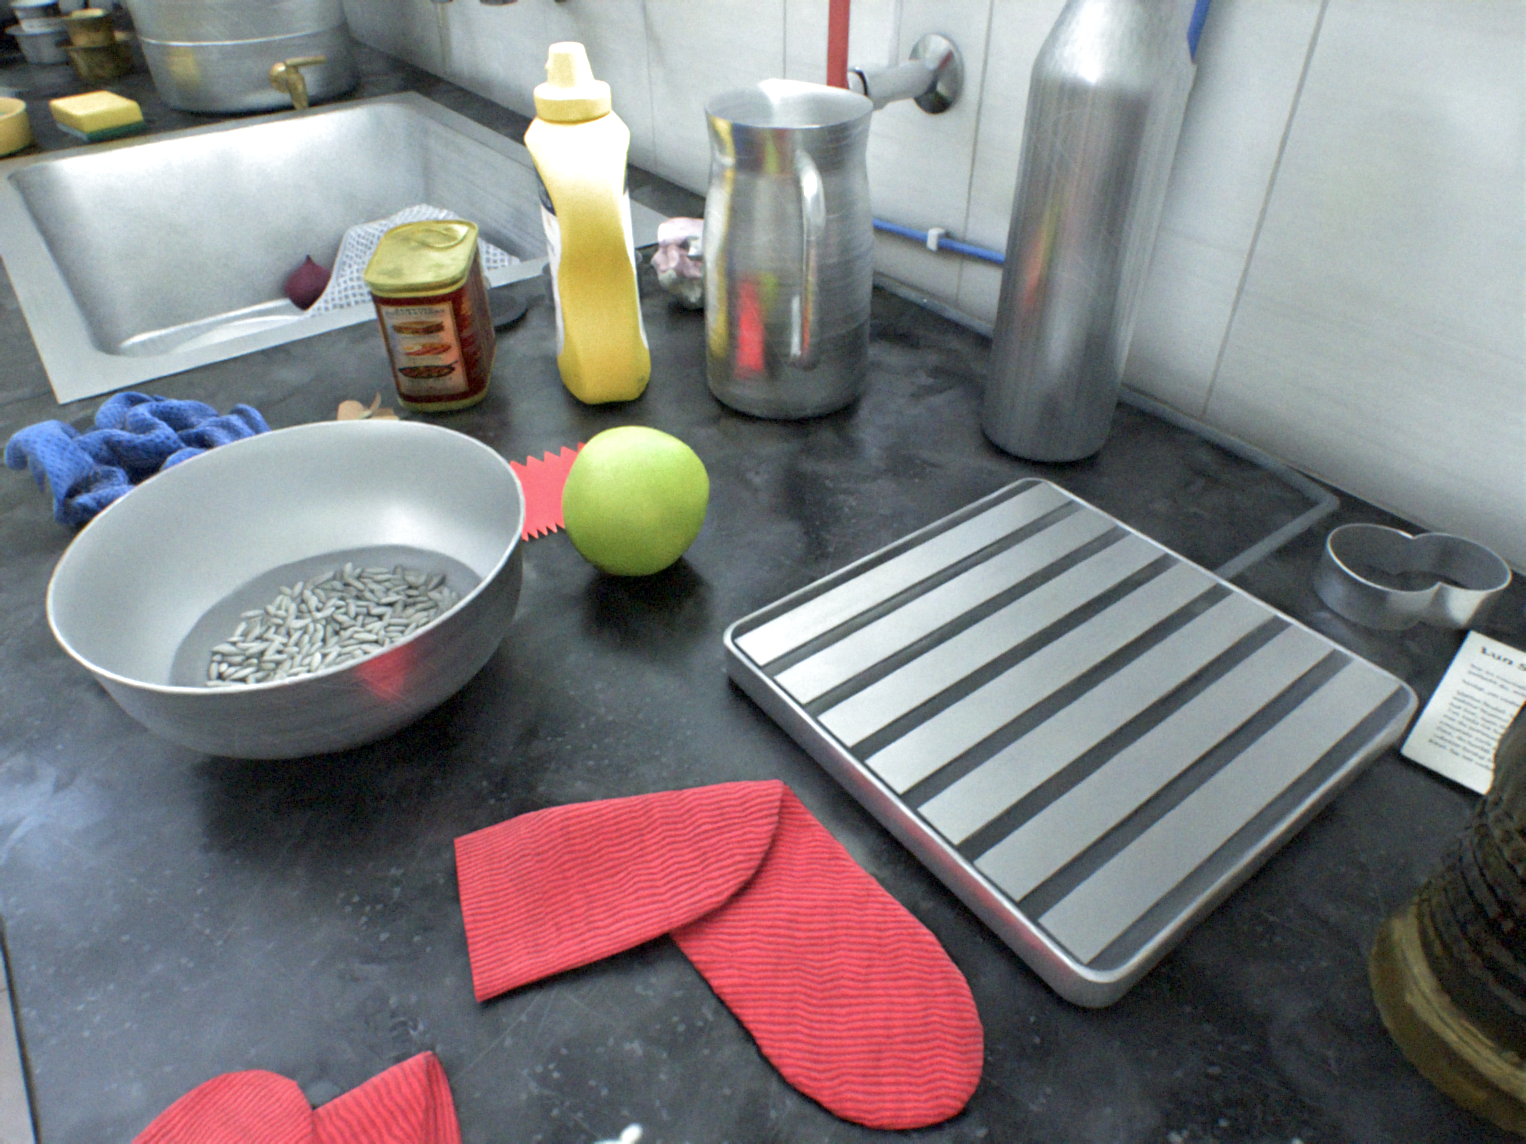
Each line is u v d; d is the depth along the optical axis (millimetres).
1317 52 462
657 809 354
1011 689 388
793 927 328
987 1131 282
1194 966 321
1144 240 483
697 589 472
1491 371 455
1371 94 451
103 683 339
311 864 353
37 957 325
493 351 649
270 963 324
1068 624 445
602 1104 289
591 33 961
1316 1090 290
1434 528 503
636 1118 286
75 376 644
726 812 354
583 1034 305
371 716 348
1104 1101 288
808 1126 284
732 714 409
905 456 563
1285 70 476
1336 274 494
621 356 586
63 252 1050
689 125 889
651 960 324
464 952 327
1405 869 349
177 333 1158
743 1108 288
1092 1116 285
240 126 1115
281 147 1146
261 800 376
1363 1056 298
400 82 1275
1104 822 338
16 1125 1076
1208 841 332
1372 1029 304
